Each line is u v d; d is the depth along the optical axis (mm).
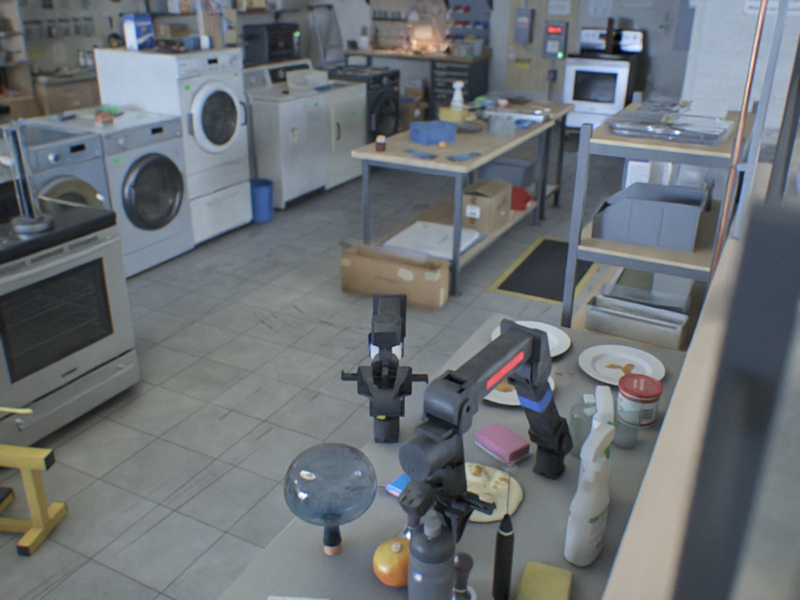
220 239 5711
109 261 3308
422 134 5087
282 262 5282
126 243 4862
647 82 9420
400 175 7606
